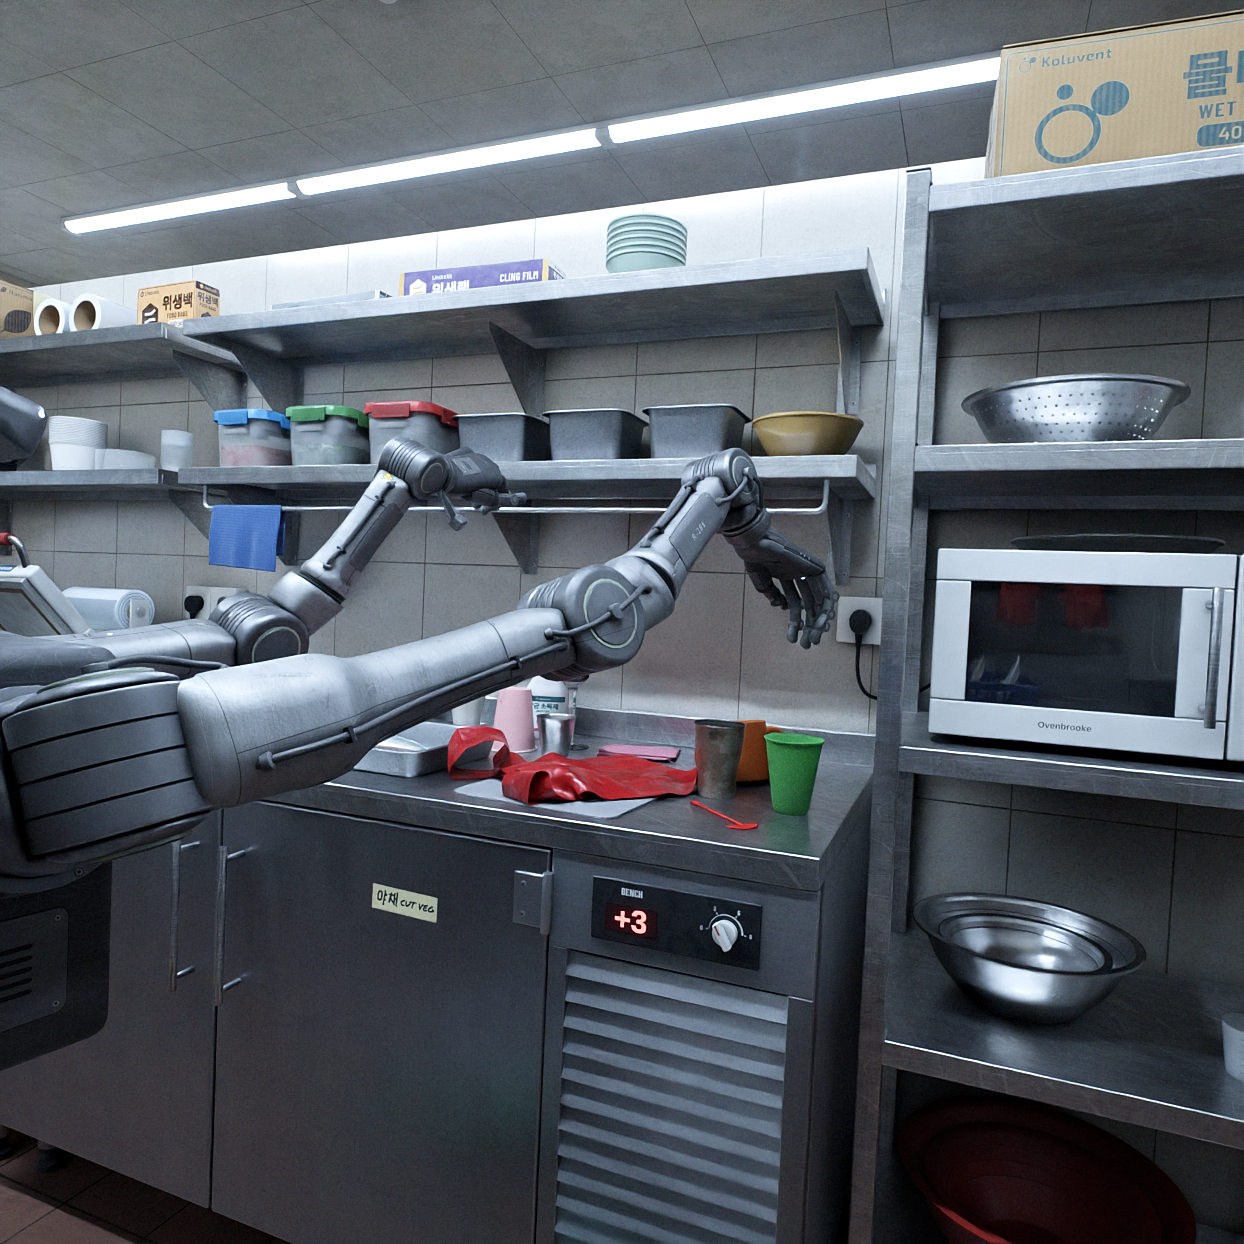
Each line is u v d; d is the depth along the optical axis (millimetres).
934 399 1516
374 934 1233
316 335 1887
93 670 557
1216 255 1270
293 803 1279
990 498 1500
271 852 1302
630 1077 1096
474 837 1170
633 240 1526
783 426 1419
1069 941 1340
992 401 1232
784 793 1182
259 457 1823
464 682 706
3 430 671
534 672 780
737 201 1681
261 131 2741
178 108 2629
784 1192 1016
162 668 1042
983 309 1501
